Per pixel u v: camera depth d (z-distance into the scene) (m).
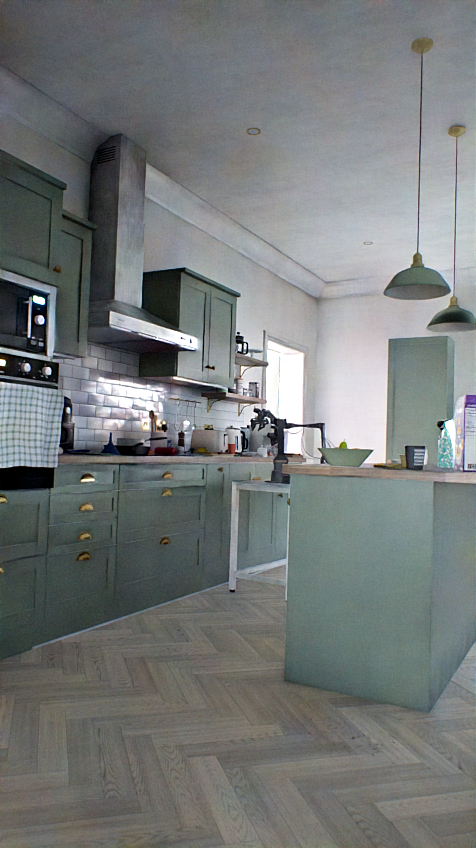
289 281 6.788
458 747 2.144
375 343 7.168
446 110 3.601
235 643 3.204
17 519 2.848
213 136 3.993
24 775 1.869
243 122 3.809
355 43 3.038
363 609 2.561
